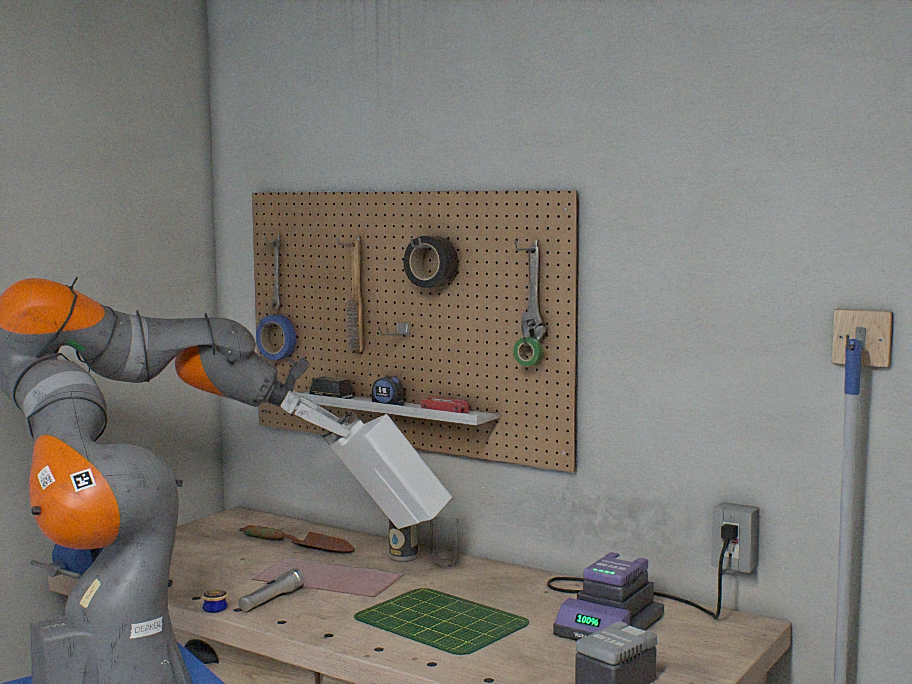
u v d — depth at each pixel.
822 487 2.105
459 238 2.468
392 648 2.052
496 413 2.467
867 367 2.033
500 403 2.458
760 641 2.073
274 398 2.341
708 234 2.172
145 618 1.876
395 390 2.539
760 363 2.144
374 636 2.108
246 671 2.254
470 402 2.502
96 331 2.114
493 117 2.411
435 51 2.474
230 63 2.821
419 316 2.554
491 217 2.415
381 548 2.628
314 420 2.318
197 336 2.232
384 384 2.547
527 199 2.360
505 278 2.413
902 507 2.027
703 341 2.203
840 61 1.997
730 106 2.118
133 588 1.869
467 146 2.456
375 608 2.242
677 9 2.154
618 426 2.329
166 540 1.910
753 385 2.156
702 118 2.151
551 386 2.381
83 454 1.844
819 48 2.014
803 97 2.040
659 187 2.217
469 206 2.443
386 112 2.568
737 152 2.121
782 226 2.089
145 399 2.765
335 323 2.696
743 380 2.166
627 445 2.323
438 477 2.607
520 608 2.245
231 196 2.873
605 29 2.242
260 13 2.746
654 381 2.272
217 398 2.972
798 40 2.033
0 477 2.439
